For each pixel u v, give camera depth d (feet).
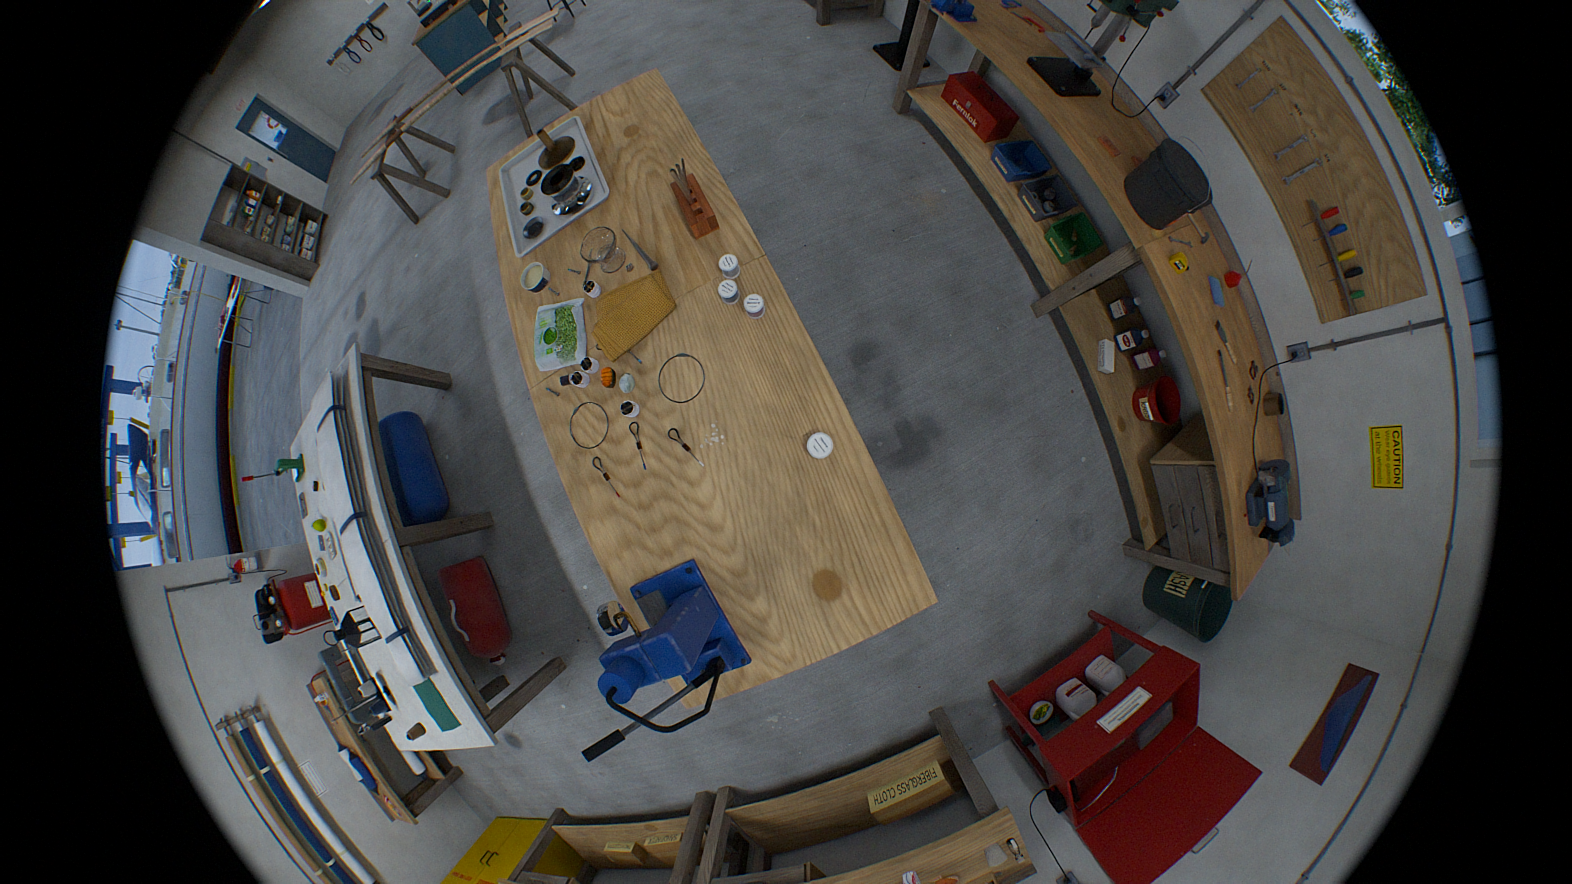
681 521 3.077
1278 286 2.481
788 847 5.058
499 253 3.155
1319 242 1.478
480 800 5.641
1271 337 2.919
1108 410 5.381
